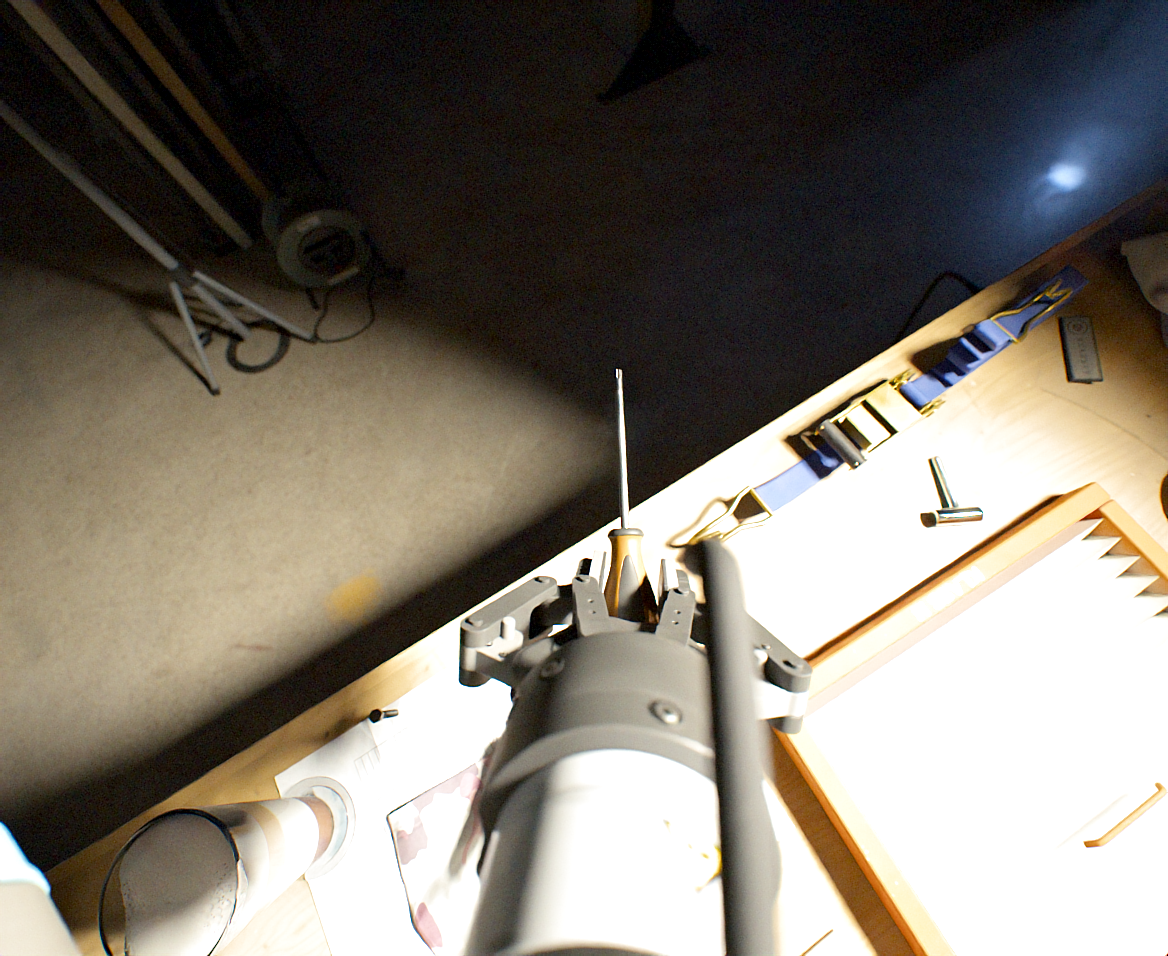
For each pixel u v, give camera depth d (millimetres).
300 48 2307
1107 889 355
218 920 284
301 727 457
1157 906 355
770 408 1517
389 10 2364
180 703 1335
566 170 1917
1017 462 497
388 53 2248
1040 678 416
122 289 1862
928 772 390
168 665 1372
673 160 1899
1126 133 1803
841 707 425
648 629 218
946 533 478
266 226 1631
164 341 1763
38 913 112
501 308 1711
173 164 1528
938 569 467
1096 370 515
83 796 1272
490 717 449
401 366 1657
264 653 1366
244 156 1718
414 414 1592
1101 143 1793
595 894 92
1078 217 1687
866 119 1909
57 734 1328
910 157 1828
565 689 142
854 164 1834
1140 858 361
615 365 1604
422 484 1507
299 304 1778
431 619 1368
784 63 2049
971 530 478
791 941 381
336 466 1547
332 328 1731
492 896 102
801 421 528
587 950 84
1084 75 1918
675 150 1916
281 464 1562
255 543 1478
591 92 2064
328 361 1685
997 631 438
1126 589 431
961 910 360
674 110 1994
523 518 1450
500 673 201
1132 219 589
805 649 451
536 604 236
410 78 2176
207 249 1903
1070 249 580
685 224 1786
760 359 1577
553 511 1451
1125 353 530
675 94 2027
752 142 1905
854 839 373
